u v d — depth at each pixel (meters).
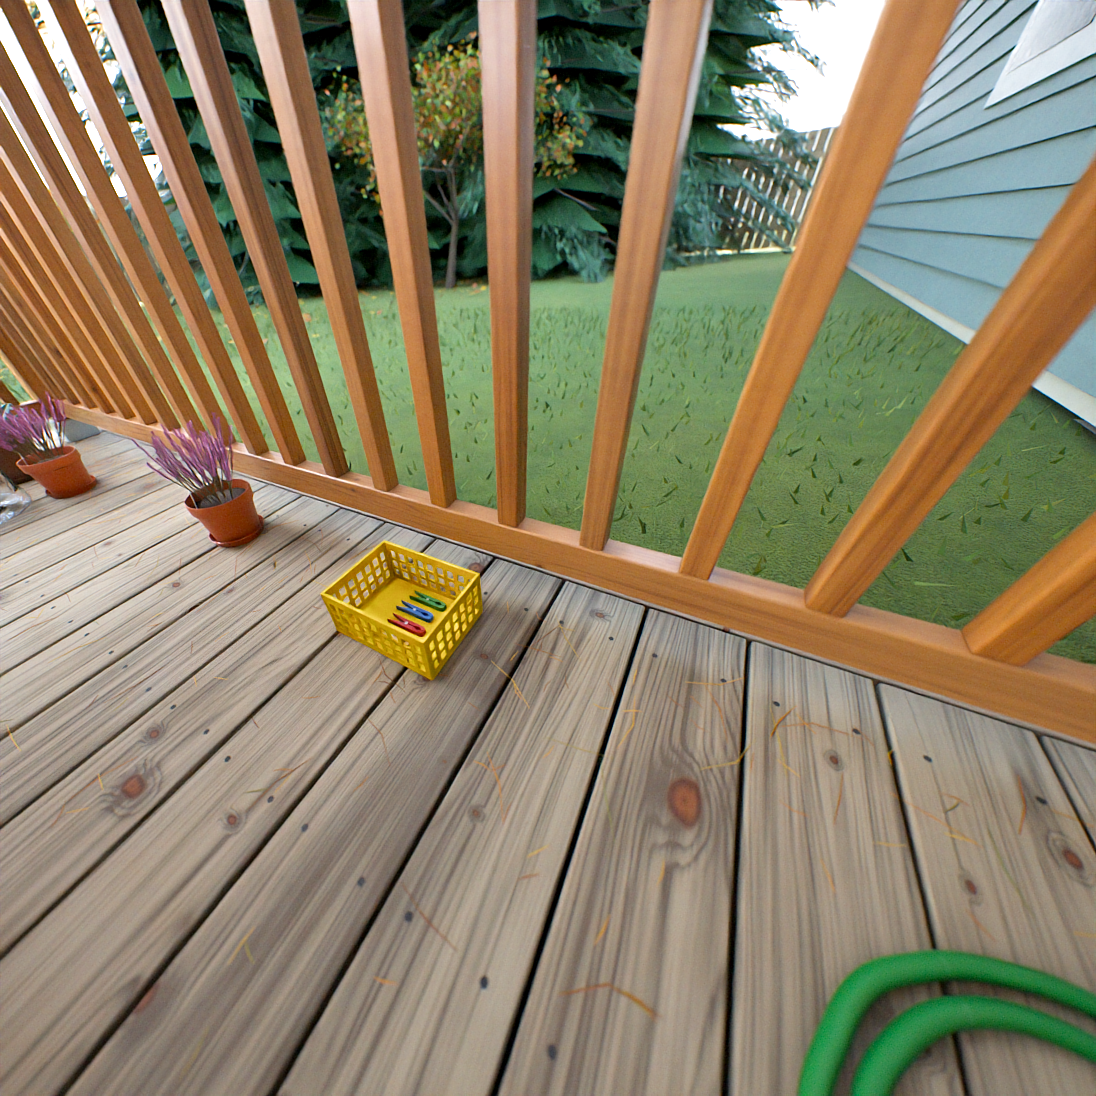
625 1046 0.296
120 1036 0.317
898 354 1.627
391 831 0.416
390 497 0.687
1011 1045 0.285
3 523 1.006
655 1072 0.286
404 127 0.369
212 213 0.566
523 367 0.446
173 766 0.486
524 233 0.369
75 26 0.494
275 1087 0.297
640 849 0.390
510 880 0.377
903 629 0.393
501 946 0.343
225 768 0.479
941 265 2.083
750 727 0.476
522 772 0.453
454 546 0.800
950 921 0.336
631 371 0.376
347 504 0.773
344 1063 0.299
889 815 0.397
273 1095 0.298
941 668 0.384
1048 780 0.412
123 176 0.576
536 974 0.331
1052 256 0.228
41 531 0.963
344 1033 0.310
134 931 0.366
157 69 0.479
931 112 3.063
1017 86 1.868
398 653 0.592
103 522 0.977
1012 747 0.439
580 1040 0.300
